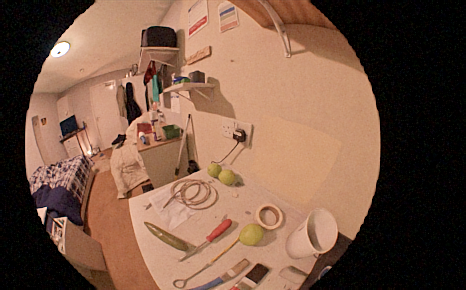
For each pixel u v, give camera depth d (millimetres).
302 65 132
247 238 185
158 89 920
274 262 117
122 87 1570
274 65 198
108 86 1930
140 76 1786
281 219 227
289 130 231
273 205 285
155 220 280
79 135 1649
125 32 605
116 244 508
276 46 160
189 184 439
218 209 329
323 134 145
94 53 639
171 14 453
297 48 115
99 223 638
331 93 95
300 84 162
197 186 434
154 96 978
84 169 1023
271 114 268
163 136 814
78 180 768
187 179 461
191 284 97
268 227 217
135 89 1848
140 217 280
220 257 175
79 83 1214
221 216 303
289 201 259
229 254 180
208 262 163
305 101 168
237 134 365
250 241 176
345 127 81
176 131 765
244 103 337
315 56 86
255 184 371
